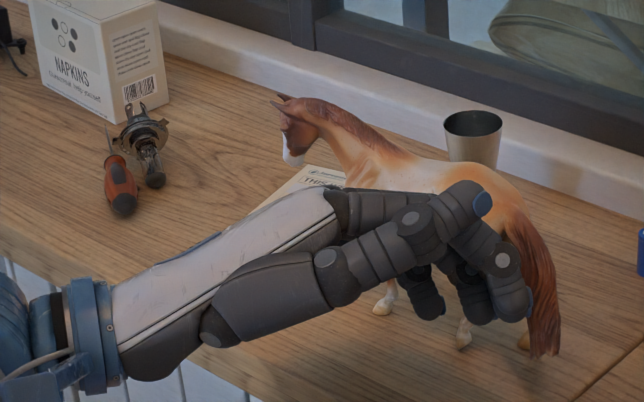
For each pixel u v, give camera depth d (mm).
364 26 1263
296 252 753
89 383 760
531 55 3261
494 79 1156
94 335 751
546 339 866
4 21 1404
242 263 751
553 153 1098
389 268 744
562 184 1100
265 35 1338
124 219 1121
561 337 941
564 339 939
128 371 766
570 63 3176
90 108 1291
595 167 1074
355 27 1262
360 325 972
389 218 766
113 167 1142
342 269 739
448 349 940
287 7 1315
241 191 1145
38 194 1167
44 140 1252
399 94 1207
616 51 3064
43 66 1335
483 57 1188
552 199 1096
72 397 1895
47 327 763
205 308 751
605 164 1076
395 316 978
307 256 748
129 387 1771
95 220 1123
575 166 1083
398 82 1227
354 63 1268
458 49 1205
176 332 750
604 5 2676
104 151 1224
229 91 1308
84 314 753
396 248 739
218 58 1342
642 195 1047
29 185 1182
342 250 747
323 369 932
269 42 1323
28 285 1845
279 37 1325
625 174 1061
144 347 752
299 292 740
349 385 915
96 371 756
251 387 970
